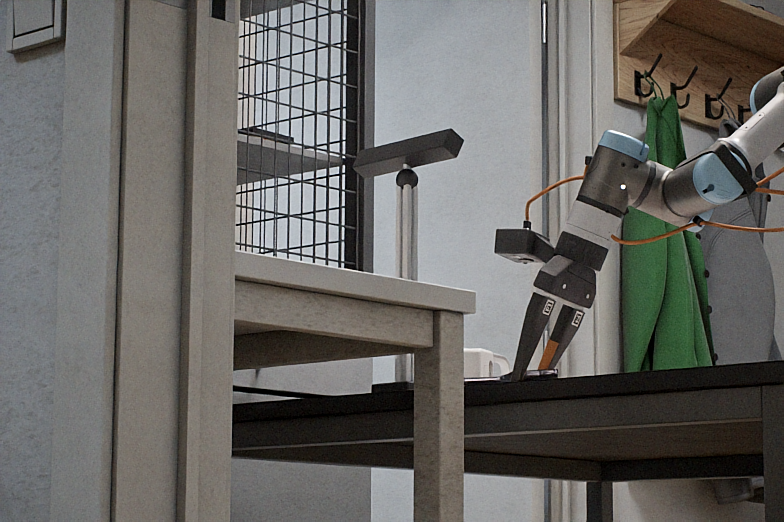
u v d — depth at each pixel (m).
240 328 2.278
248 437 2.475
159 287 1.642
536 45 4.448
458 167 4.558
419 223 4.635
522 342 2.408
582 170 4.350
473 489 4.405
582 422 2.129
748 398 1.994
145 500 1.608
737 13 4.523
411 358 2.350
